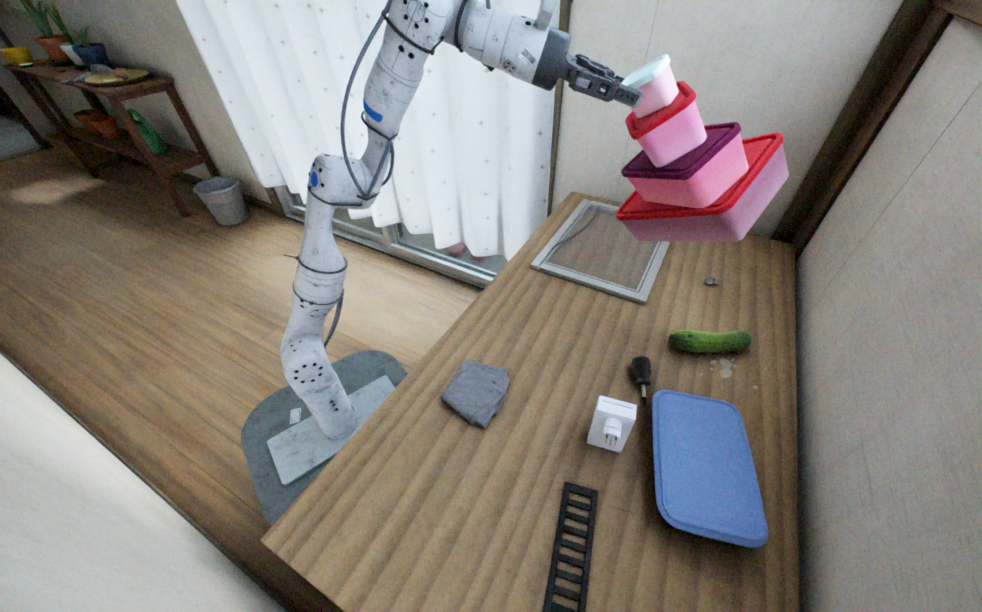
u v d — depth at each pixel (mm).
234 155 2350
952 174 530
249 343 1699
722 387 730
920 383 447
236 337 1725
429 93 1369
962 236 467
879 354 542
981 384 369
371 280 2018
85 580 324
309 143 1867
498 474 610
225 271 2073
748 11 899
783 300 909
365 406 1115
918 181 607
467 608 487
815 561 514
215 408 1461
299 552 532
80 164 2974
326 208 674
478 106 1323
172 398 1493
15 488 394
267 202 2496
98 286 1982
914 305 507
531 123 1252
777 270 992
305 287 756
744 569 517
